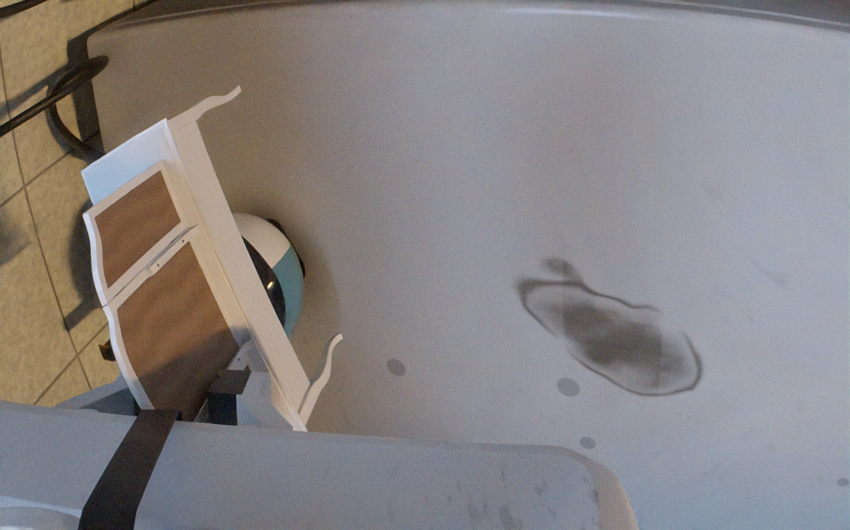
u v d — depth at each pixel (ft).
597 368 1.515
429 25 1.159
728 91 1.149
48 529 0.266
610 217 1.318
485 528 0.440
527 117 1.233
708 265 1.337
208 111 1.318
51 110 1.301
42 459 0.372
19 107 1.225
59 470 0.370
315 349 1.637
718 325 1.405
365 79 1.234
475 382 1.598
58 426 0.408
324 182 1.375
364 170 1.345
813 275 1.309
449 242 1.406
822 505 1.621
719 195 1.257
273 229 1.379
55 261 1.480
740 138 1.191
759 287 1.344
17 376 1.387
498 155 1.284
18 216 1.313
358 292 1.517
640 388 1.524
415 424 1.709
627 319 1.435
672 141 1.216
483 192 1.332
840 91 1.113
